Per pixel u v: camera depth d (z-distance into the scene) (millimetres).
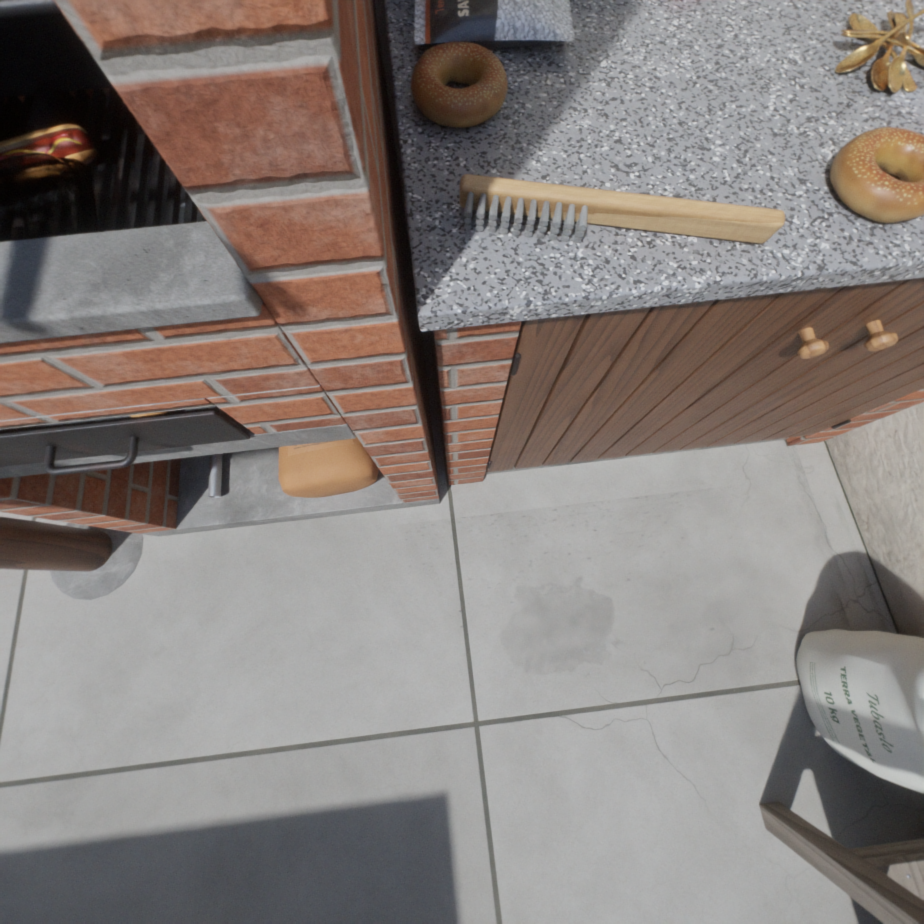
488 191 409
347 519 1232
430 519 1229
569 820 1022
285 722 1088
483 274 417
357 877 996
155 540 1221
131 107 196
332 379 462
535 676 1111
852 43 503
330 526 1227
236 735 1081
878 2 523
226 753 1071
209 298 308
